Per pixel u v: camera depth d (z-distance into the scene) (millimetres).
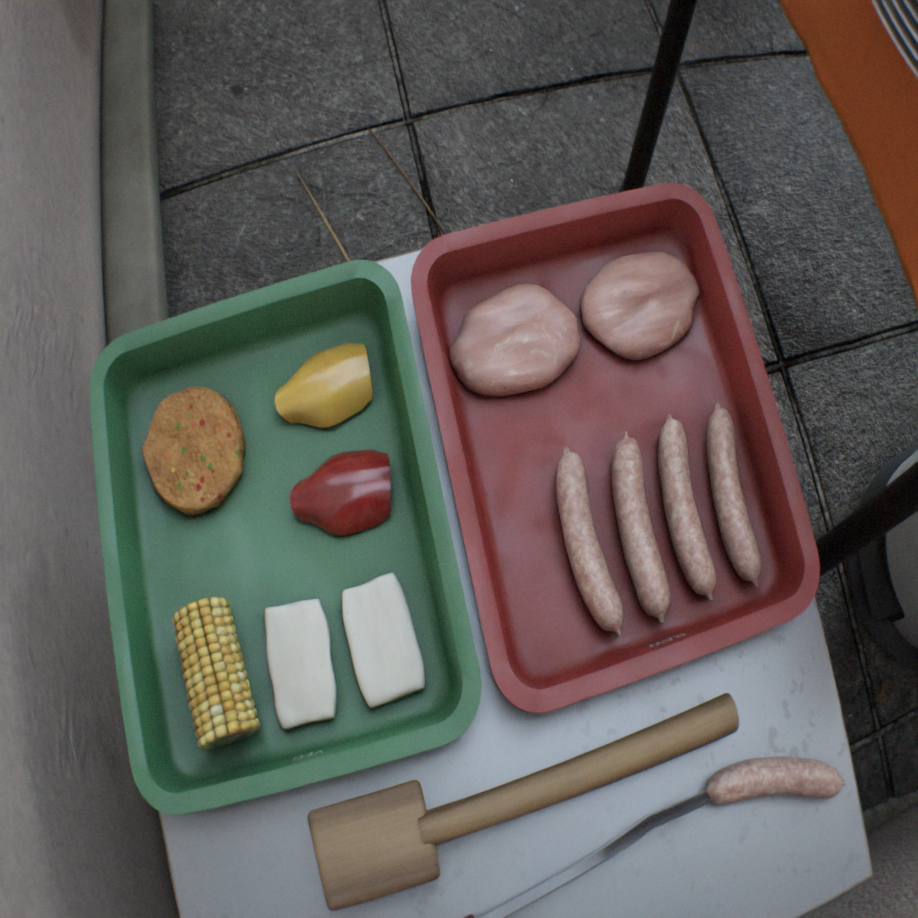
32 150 891
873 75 524
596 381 688
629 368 692
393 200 1235
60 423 892
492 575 622
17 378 780
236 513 655
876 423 1163
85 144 1126
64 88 1039
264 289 663
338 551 649
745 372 661
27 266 845
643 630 638
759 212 1248
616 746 591
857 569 1097
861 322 1205
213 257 1208
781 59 1335
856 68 541
